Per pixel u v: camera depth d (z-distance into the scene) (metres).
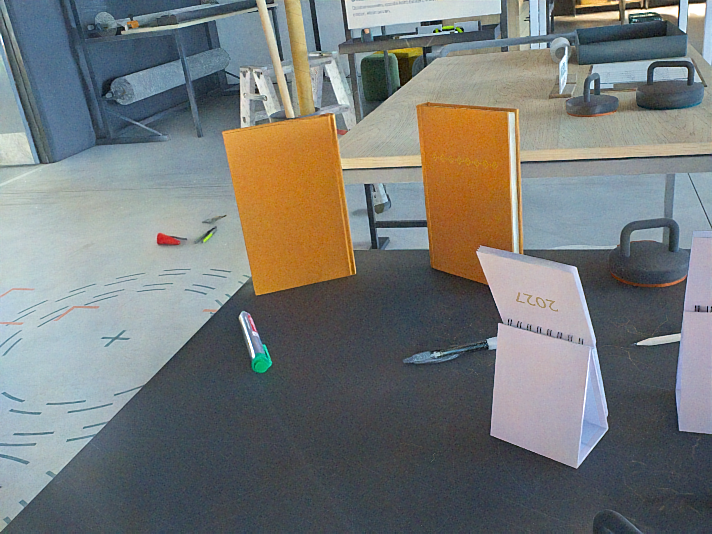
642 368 0.635
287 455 0.583
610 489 0.502
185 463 0.590
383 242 2.997
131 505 0.549
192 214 3.792
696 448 0.530
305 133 0.824
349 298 0.845
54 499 0.568
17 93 5.288
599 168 1.043
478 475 0.532
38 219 4.075
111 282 3.026
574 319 0.493
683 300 0.740
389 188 3.785
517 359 0.543
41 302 2.916
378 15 2.521
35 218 4.102
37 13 5.311
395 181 1.144
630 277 0.781
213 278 2.926
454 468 0.543
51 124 5.456
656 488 0.497
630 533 0.370
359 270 0.919
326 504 0.523
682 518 0.469
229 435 0.618
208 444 0.610
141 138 5.788
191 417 0.652
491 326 0.739
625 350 0.666
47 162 5.484
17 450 1.953
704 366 0.532
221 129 5.920
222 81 8.036
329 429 0.608
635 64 1.598
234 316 0.838
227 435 0.619
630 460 0.527
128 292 2.900
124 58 6.319
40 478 1.824
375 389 0.657
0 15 5.046
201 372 0.726
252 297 0.882
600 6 10.940
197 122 5.659
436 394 0.637
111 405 2.109
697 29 7.891
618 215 3.016
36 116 5.344
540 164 1.065
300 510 0.521
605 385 0.618
